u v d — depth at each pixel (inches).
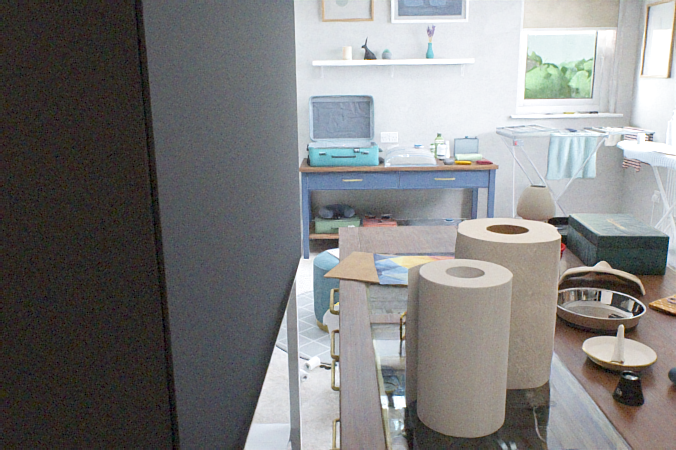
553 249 33.53
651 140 177.76
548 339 35.04
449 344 29.36
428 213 204.88
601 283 52.60
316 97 192.02
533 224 36.91
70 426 22.12
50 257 20.59
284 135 56.76
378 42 191.85
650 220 184.79
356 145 190.76
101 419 22.01
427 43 191.85
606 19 191.81
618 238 54.01
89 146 19.65
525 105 203.75
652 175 183.26
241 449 34.43
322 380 108.88
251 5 38.89
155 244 20.56
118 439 22.18
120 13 18.64
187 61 23.83
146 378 21.56
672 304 46.50
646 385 35.12
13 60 19.08
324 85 195.06
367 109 192.48
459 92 195.38
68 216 20.23
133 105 19.29
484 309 28.69
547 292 34.02
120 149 19.64
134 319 21.04
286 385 107.28
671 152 139.78
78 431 22.16
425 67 193.59
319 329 130.75
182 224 22.98
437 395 30.36
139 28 18.96
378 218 200.87
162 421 21.95
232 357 32.11
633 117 194.60
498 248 33.18
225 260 30.55
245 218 36.22
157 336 21.16
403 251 63.38
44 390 21.80
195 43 25.05
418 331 31.49
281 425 78.71
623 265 54.54
